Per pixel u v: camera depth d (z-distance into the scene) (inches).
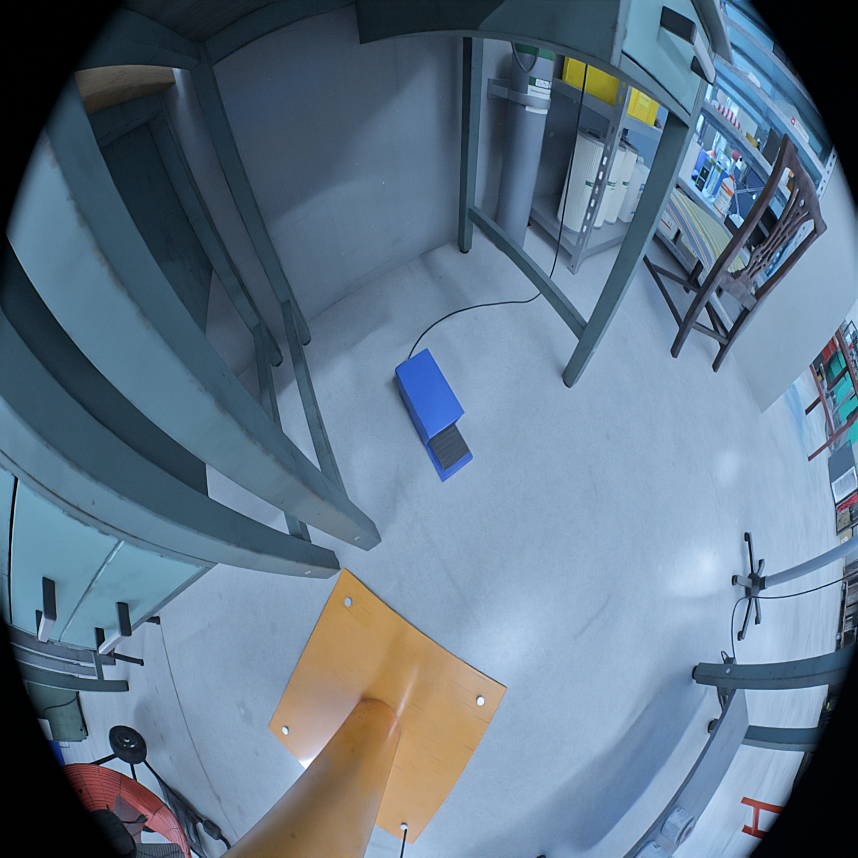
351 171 24.51
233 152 13.33
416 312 35.12
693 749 11.29
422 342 33.24
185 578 8.41
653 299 37.46
